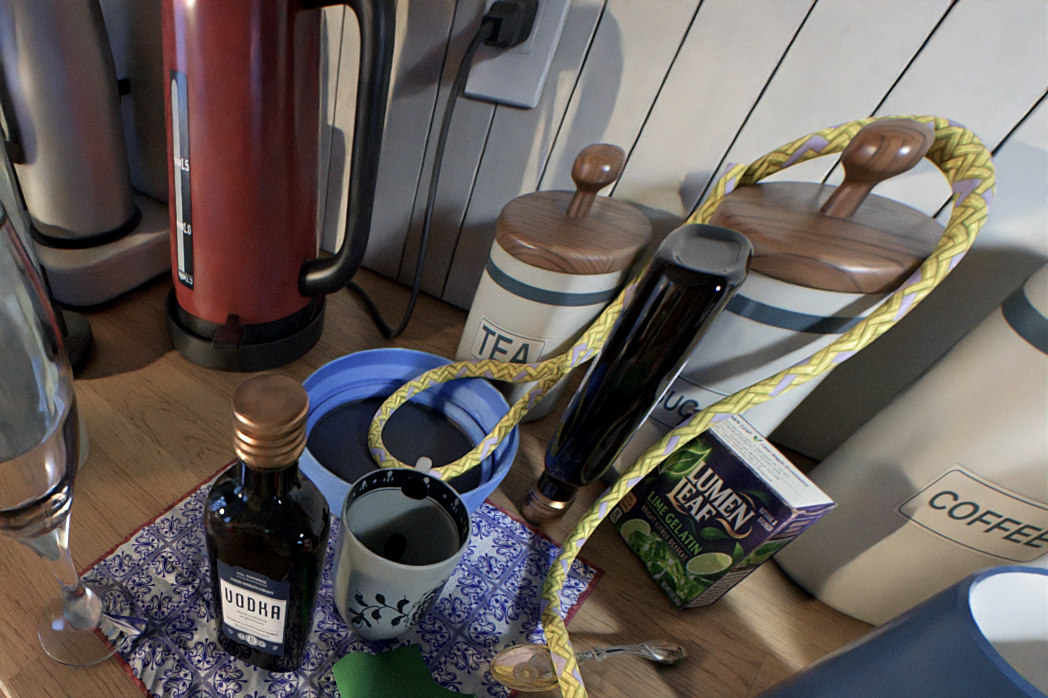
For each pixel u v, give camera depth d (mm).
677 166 320
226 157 328
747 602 286
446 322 461
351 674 249
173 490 354
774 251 228
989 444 212
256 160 329
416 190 446
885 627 189
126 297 510
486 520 326
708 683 261
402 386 364
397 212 467
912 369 293
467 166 406
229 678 271
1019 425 204
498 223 319
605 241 290
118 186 466
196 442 382
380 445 343
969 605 164
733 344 255
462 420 367
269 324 407
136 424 396
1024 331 202
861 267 215
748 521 241
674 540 279
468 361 345
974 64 233
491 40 321
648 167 330
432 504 247
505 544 315
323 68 449
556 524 324
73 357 419
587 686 262
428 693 254
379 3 265
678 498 274
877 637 190
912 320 284
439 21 370
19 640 291
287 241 370
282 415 155
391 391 389
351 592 242
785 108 278
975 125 240
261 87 304
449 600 293
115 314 492
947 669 164
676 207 330
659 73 305
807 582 283
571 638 278
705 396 274
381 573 218
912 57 244
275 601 215
